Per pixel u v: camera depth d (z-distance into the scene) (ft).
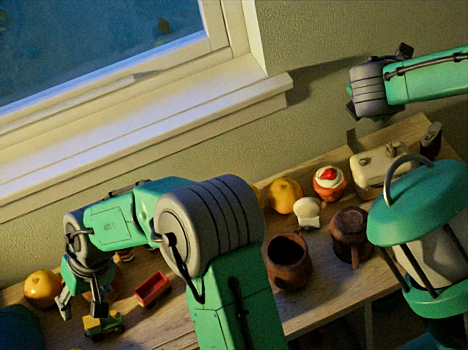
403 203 2.518
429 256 2.488
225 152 5.450
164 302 5.105
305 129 5.638
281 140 5.609
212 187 2.814
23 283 5.360
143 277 5.264
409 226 2.444
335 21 5.072
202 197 2.756
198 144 5.290
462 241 2.466
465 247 2.470
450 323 2.514
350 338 5.745
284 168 5.826
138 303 5.126
